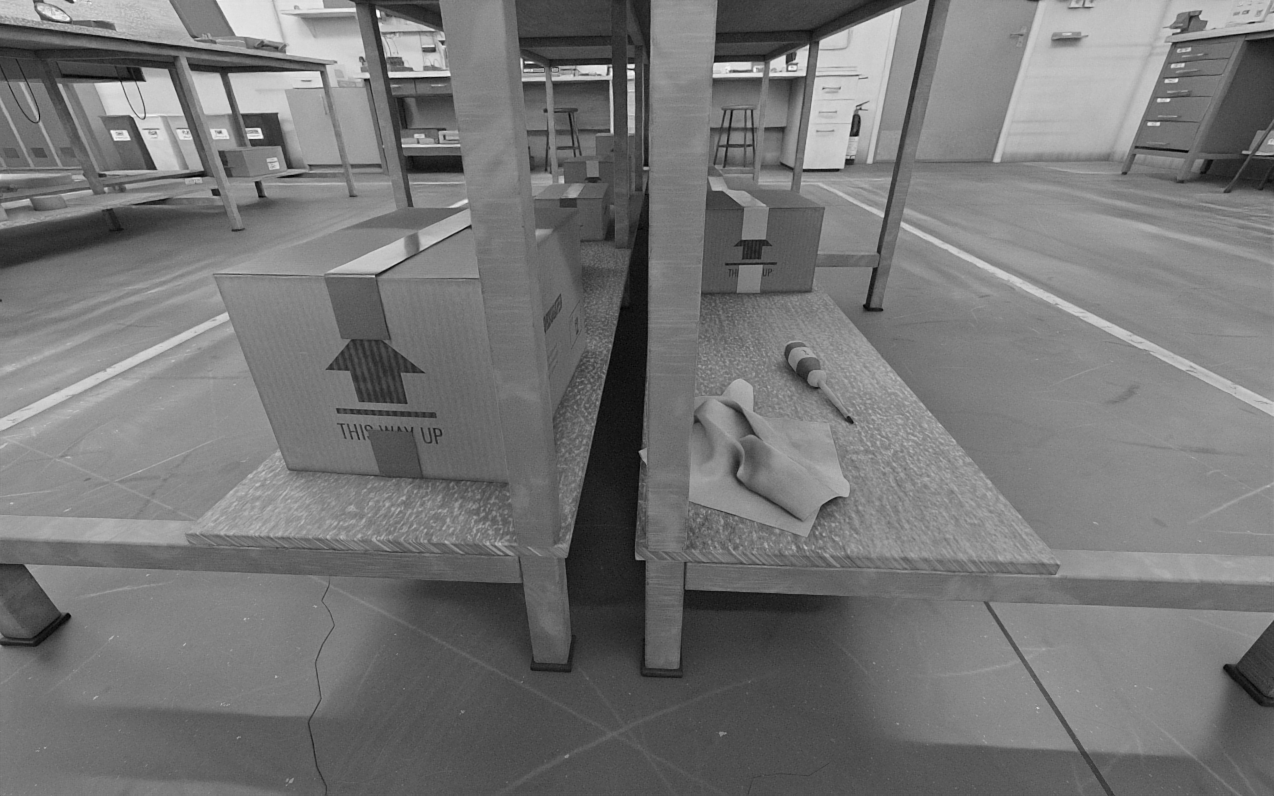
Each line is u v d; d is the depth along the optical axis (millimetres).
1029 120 5146
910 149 1376
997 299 1658
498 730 531
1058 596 492
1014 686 563
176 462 947
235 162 3350
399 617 651
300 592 687
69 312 1678
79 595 688
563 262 716
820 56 5006
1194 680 566
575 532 777
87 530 551
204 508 836
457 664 595
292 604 671
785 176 4546
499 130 335
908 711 542
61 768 506
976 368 1233
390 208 3365
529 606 542
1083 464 903
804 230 1097
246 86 5425
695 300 380
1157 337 1377
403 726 536
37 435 1034
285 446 593
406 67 4671
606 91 5108
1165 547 734
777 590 510
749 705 549
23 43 2238
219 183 2687
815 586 504
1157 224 2605
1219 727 524
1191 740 513
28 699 566
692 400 418
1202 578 475
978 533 507
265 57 2956
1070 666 582
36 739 530
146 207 3546
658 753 510
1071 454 929
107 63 2775
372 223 711
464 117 333
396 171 1480
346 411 561
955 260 2071
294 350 532
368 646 616
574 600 670
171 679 584
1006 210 2994
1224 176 4134
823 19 1948
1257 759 498
